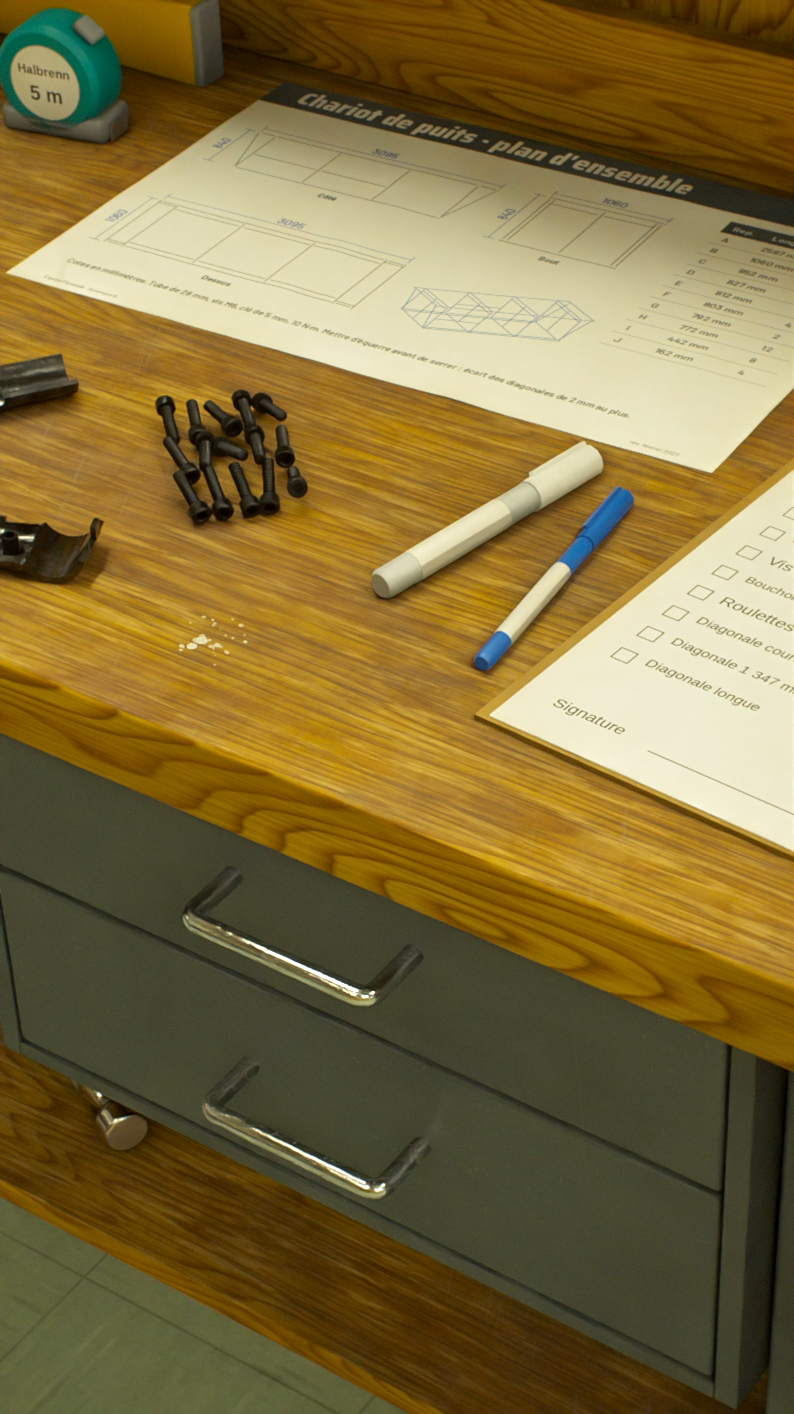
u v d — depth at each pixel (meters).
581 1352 1.609
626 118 1.633
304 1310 1.640
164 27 1.726
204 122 1.697
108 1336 1.914
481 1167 1.298
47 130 1.684
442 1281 1.654
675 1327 1.276
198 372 1.458
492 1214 1.312
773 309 1.490
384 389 1.437
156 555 1.322
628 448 1.383
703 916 1.105
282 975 1.310
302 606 1.285
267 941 1.303
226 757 1.200
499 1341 1.617
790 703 1.208
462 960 1.227
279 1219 1.698
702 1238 1.231
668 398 1.420
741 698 1.212
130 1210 1.708
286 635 1.267
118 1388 1.878
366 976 1.273
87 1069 1.453
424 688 1.231
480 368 1.450
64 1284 1.952
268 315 1.502
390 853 1.169
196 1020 1.371
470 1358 1.608
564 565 1.289
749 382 1.430
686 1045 1.170
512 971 1.211
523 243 1.559
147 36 1.738
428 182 1.621
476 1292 1.647
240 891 1.295
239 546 1.326
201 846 1.295
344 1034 1.306
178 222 1.592
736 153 1.602
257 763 1.193
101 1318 1.927
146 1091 1.431
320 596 1.291
